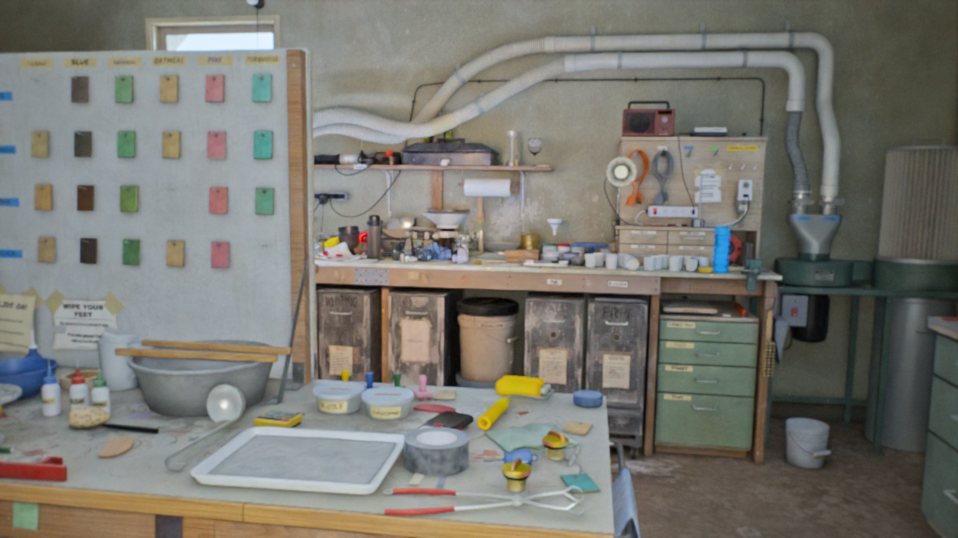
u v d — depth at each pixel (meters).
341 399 1.640
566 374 3.504
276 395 1.796
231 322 1.949
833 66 3.820
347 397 1.640
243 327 1.946
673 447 3.592
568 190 4.209
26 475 1.264
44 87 1.953
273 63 1.844
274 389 1.849
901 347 3.633
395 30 4.256
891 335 3.667
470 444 1.470
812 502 3.040
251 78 1.859
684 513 2.920
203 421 1.591
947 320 2.528
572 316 3.465
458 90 4.240
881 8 3.838
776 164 4.013
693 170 3.684
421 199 4.353
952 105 3.840
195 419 1.604
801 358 4.117
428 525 1.131
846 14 3.867
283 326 1.927
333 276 3.637
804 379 4.128
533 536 1.106
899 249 3.613
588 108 4.136
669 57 3.836
